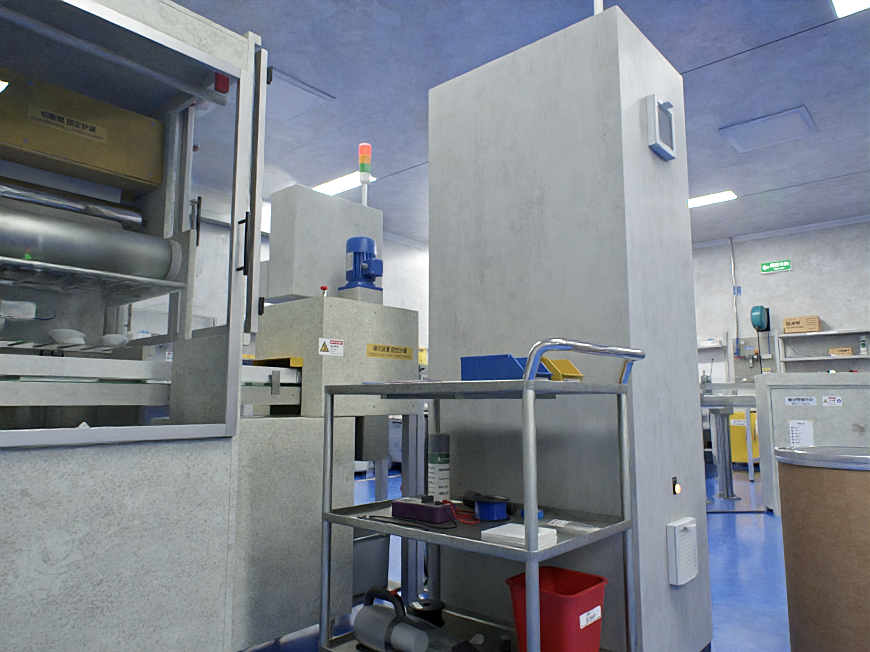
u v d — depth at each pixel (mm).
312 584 1920
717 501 4889
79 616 1214
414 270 8265
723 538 3569
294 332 2139
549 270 1717
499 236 1845
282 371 2063
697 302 8344
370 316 2200
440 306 1977
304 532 1914
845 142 5120
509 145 1853
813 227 7503
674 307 1791
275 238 2373
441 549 1879
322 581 1512
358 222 2539
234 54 1591
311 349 2066
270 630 1796
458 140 1994
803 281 7523
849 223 7261
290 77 4078
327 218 2415
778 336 7348
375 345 2205
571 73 1731
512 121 1854
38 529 1174
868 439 4217
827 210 6944
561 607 1317
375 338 2209
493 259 1852
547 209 1741
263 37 3642
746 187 6197
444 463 1775
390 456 7040
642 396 1565
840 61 3900
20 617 1141
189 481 1405
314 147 5219
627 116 1646
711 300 8224
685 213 1935
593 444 1580
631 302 1563
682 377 1792
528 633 1120
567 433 1632
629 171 1625
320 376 2020
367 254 2277
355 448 2148
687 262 1910
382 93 4304
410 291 8170
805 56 3843
